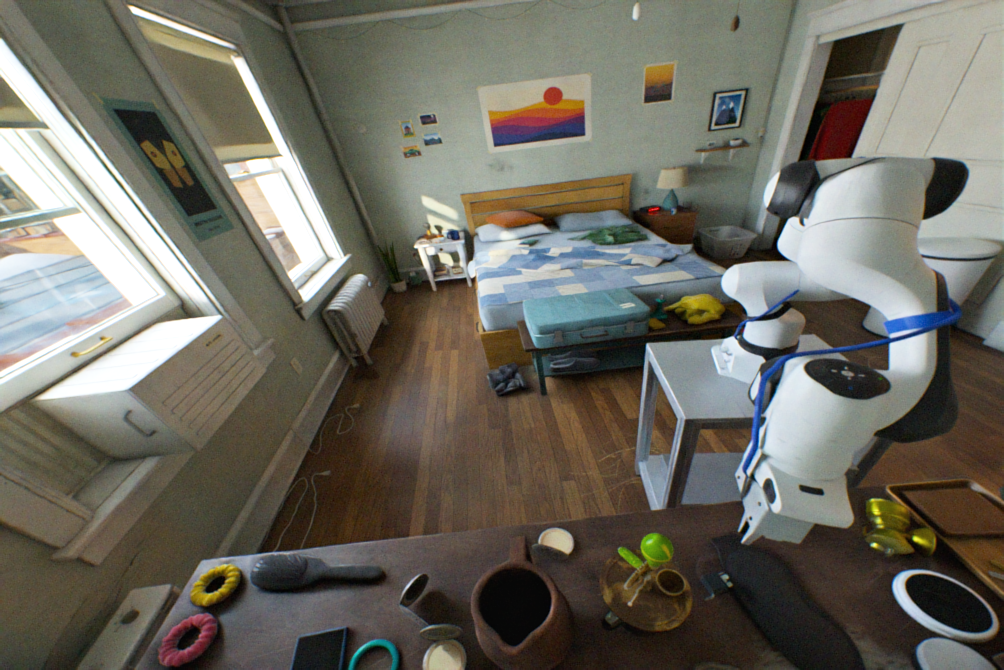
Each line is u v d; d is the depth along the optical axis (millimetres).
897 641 529
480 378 2506
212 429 1289
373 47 3019
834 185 507
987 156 2099
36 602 901
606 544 693
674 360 1144
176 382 1189
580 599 618
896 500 692
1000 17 1942
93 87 1306
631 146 3603
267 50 2614
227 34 2136
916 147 2423
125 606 993
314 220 2934
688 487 1377
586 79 3244
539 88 3262
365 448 2047
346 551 736
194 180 1684
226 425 1582
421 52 3059
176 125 1647
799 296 841
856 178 485
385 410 2318
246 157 2175
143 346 1275
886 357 2241
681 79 3290
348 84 3160
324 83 3145
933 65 2290
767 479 431
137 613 968
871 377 387
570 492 1666
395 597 652
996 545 618
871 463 999
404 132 3406
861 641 533
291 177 2725
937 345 438
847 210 477
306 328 2374
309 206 2865
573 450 1875
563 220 3657
